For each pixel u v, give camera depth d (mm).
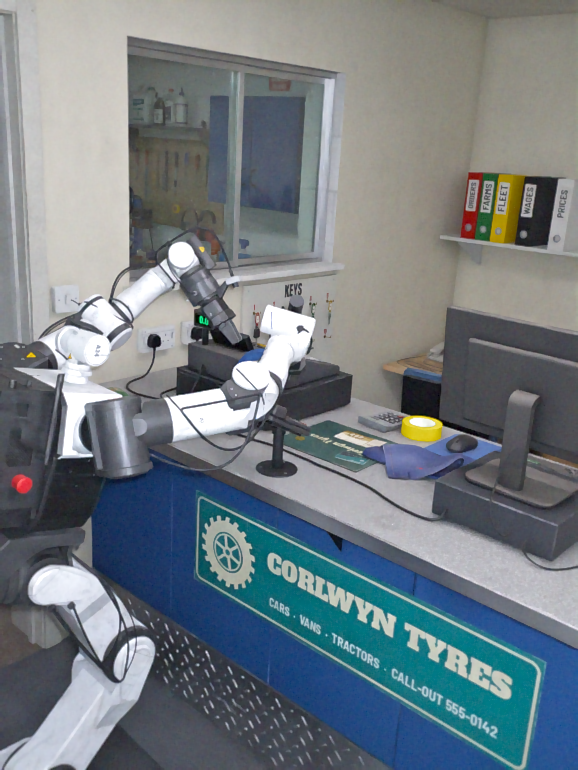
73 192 2426
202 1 2612
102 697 1877
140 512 2535
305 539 2040
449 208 4074
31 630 2785
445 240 4123
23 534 1614
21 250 2369
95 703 1867
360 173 3455
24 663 2700
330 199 3401
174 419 1499
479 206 3816
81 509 1629
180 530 2405
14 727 2416
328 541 1984
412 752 1927
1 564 1573
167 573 2496
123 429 1460
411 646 1863
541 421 1733
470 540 1730
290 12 2915
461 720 1804
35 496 1549
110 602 1819
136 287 1986
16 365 1726
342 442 2242
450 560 1640
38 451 1527
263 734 2310
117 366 2716
